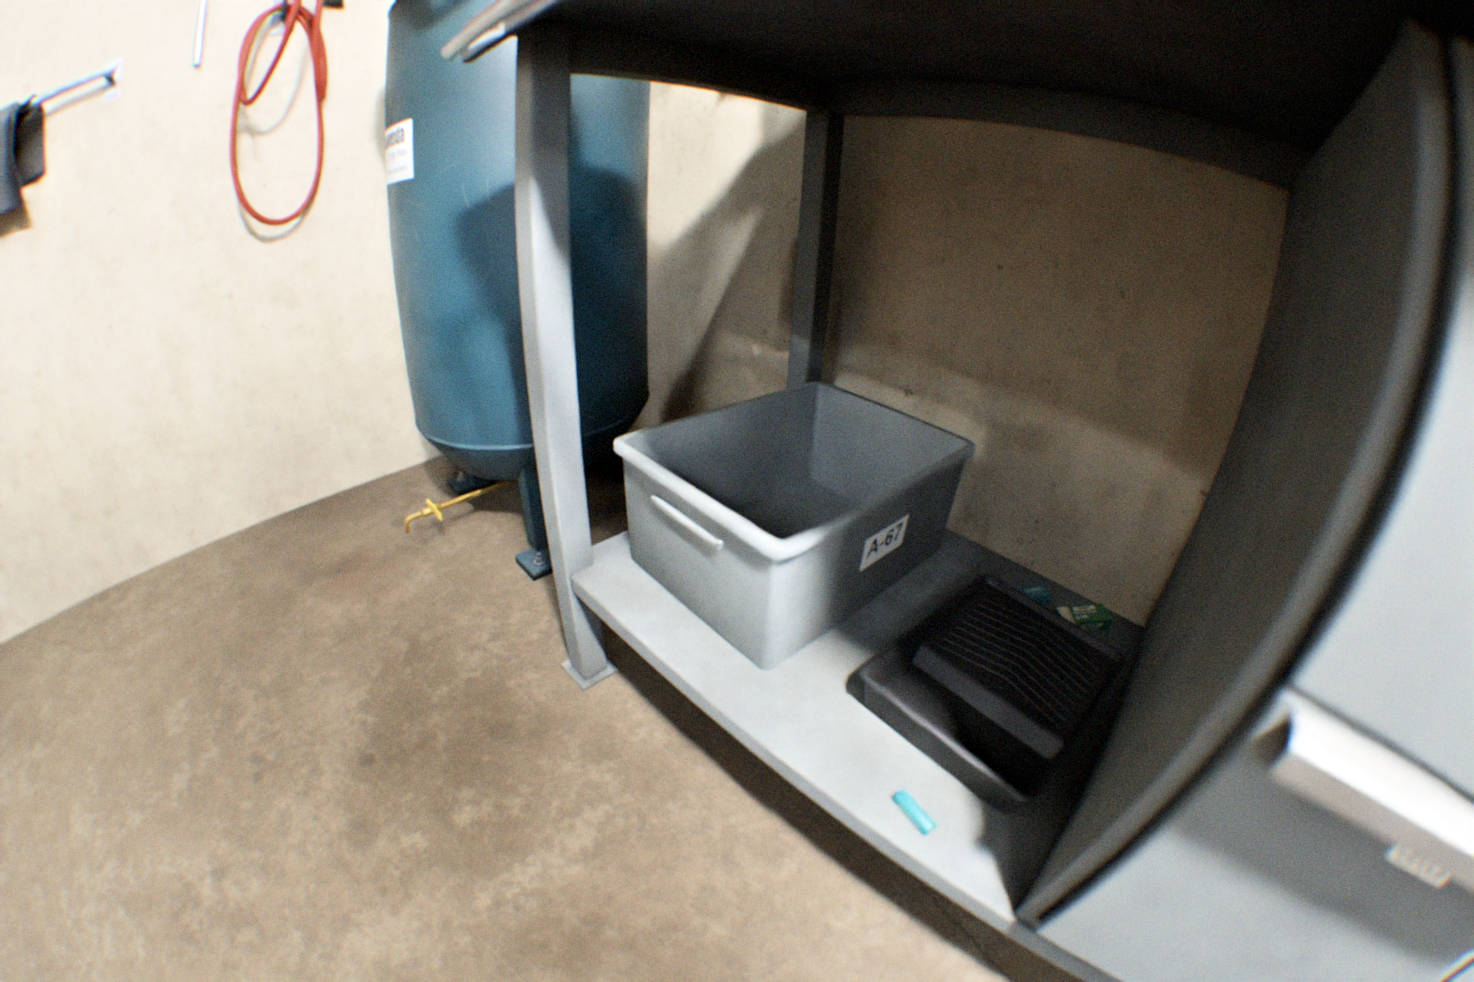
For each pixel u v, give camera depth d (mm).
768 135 910
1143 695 419
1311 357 229
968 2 307
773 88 637
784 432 896
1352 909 113
